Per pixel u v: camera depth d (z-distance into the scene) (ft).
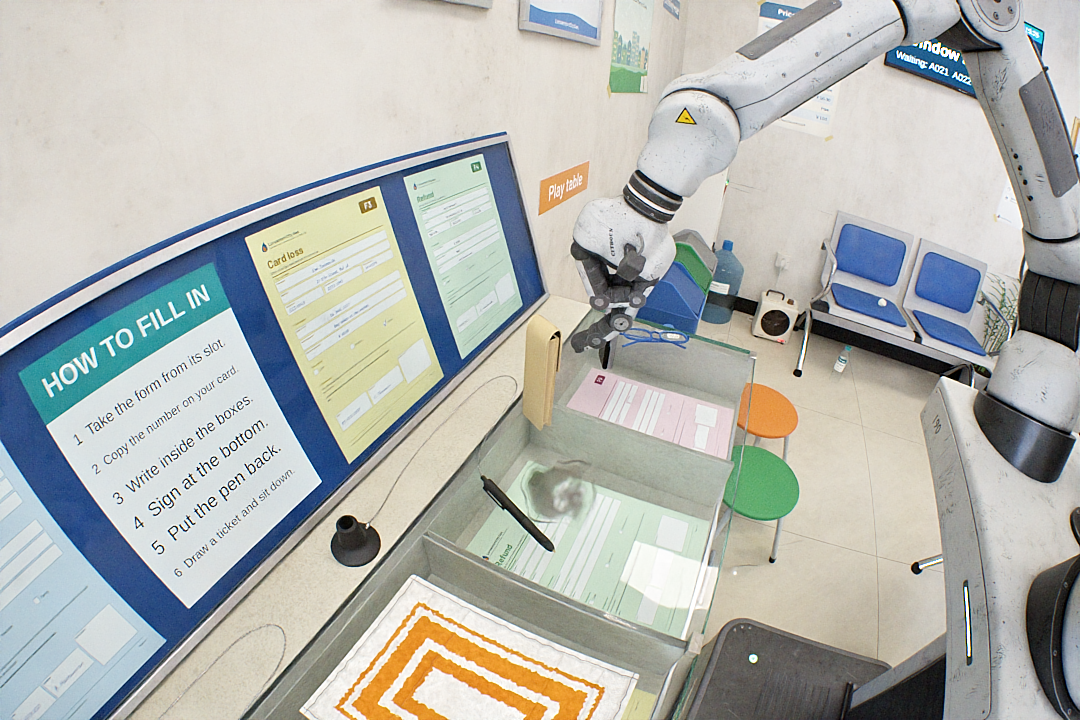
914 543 4.254
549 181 3.582
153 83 0.889
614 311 1.757
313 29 1.315
